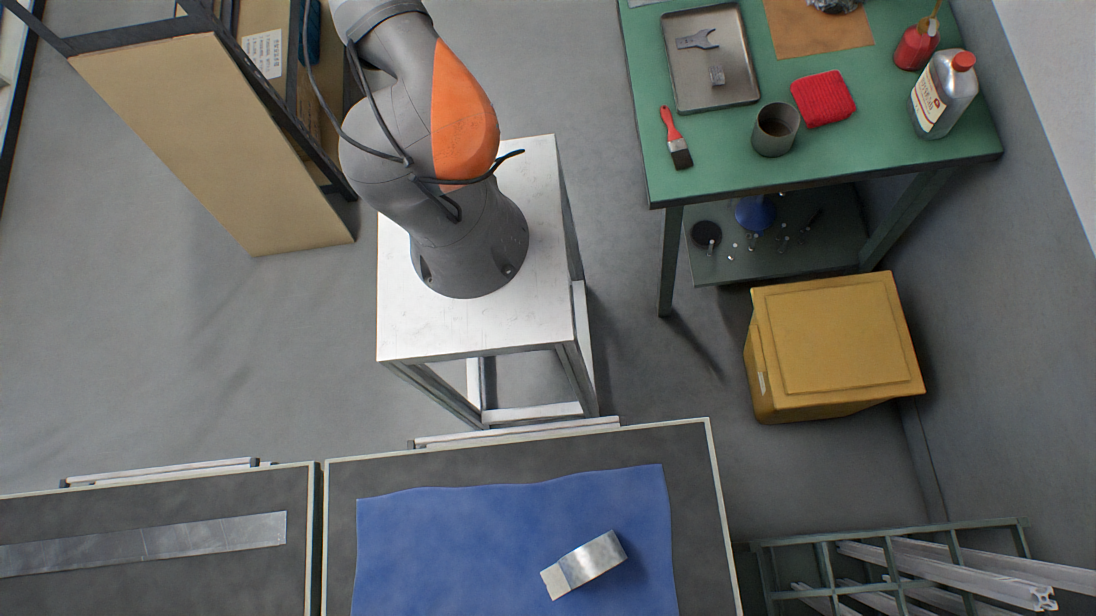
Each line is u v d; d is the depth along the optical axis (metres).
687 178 1.377
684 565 1.140
